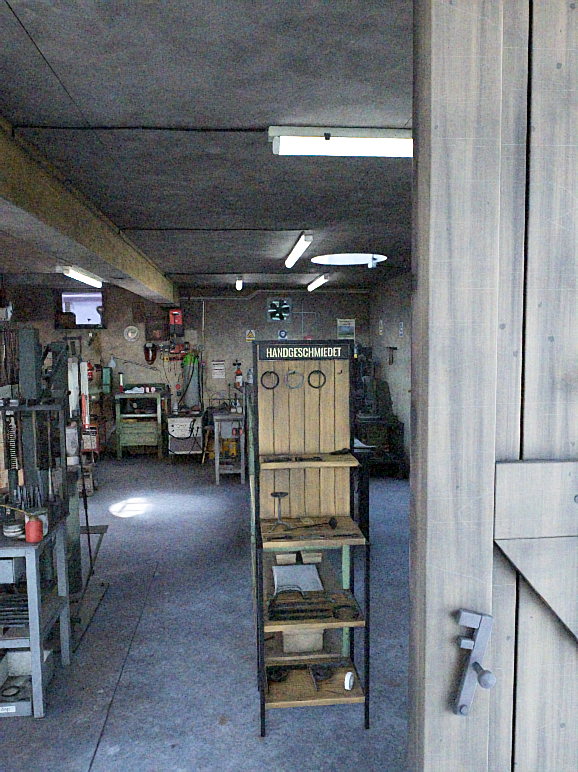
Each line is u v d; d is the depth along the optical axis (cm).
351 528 263.4
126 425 840.8
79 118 214.9
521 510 72.8
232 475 746.7
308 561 339.9
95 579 424.0
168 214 380.2
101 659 316.8
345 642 293.0
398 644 329.3
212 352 917.1
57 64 172.6
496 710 77.1
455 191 68.8
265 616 258.1
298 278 788.5
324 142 226.4
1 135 210.3
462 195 68.9
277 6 143.9
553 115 71.3
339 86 190.1
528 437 74.4
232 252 548.3
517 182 71.6
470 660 72.1
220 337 916.3
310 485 280.0
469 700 72.5
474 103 68.1
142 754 243.3
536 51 70.4
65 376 375.8
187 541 502.7
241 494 654.2
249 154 259.1
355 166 278.8
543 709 77.7
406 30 155.7
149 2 141.5
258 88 191.0
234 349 919.7
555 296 73.2
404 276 739.1
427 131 68.8
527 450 74.5
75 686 292.1
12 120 215.9
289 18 149.4
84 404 656.4
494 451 71.9
